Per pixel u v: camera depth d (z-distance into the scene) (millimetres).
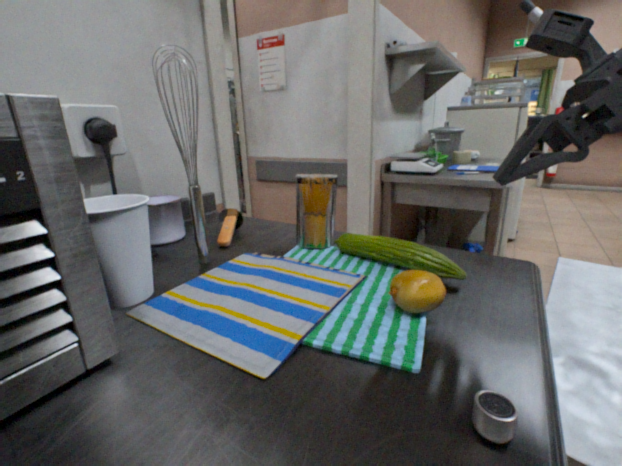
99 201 398
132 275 371
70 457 204
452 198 1725
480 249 2318
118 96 592
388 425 219
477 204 1668
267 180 2215
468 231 2644
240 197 4217
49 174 223
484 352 285
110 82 577
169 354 296
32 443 215
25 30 472
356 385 253
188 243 585
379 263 464
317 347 297
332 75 1769
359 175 1714
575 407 298
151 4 621
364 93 1583
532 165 331
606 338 390
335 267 456
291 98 1944
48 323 237
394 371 266
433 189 1765
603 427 278
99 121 513
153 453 205
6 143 202
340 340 301
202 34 726
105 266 353
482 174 1711
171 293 402
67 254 238
